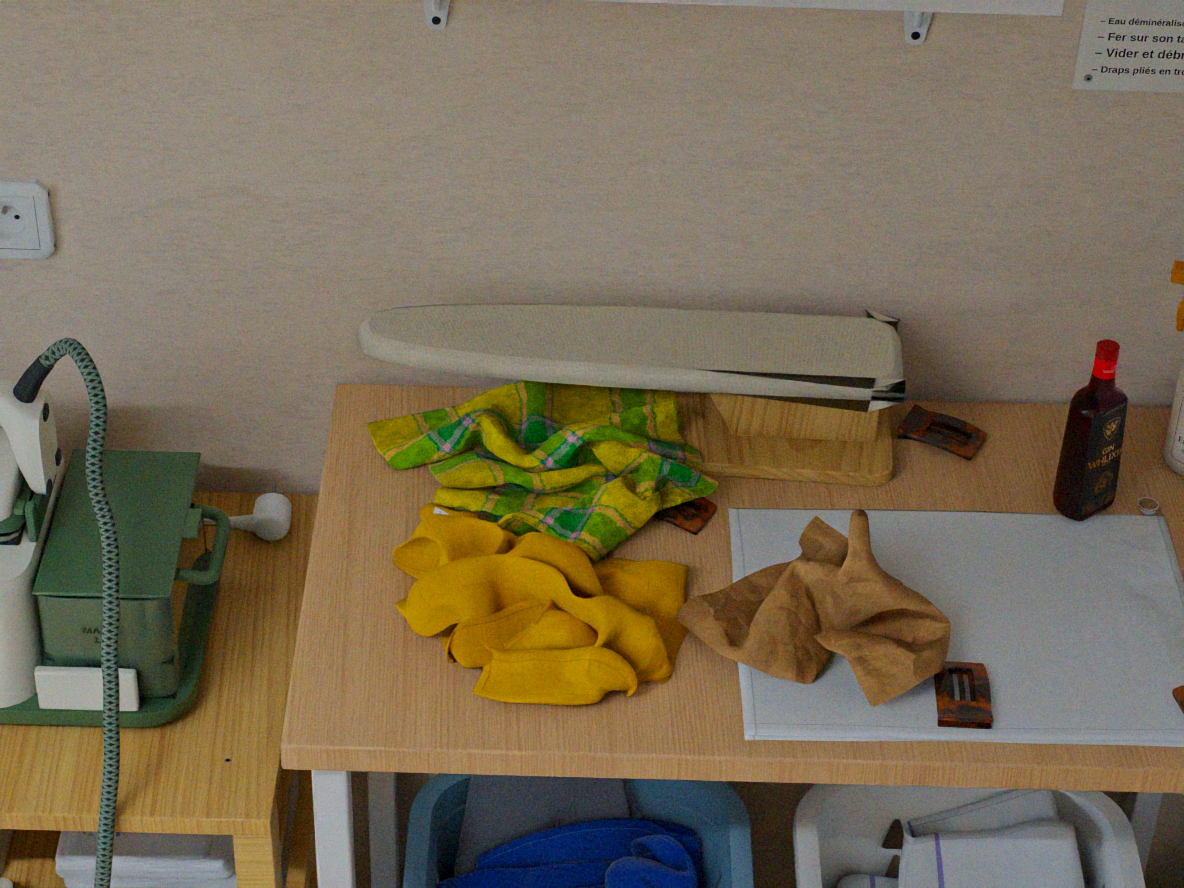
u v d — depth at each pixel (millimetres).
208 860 2458
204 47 2200
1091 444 2218
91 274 2348
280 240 2323
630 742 2029
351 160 2270
